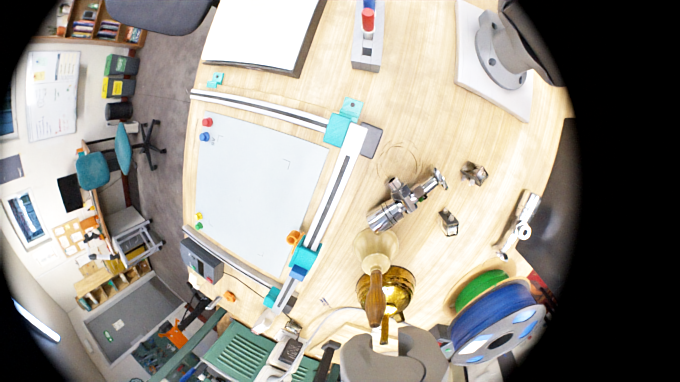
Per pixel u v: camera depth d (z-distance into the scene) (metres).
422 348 0.068
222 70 0.300
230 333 0.587
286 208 0.308
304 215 0.298
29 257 0.674
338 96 0.241
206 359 0.446
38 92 0.545
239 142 0.308
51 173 1.019
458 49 0.133
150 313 2.293
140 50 1.450
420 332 0.092
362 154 0.197
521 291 0.097
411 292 0.239
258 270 0.395
